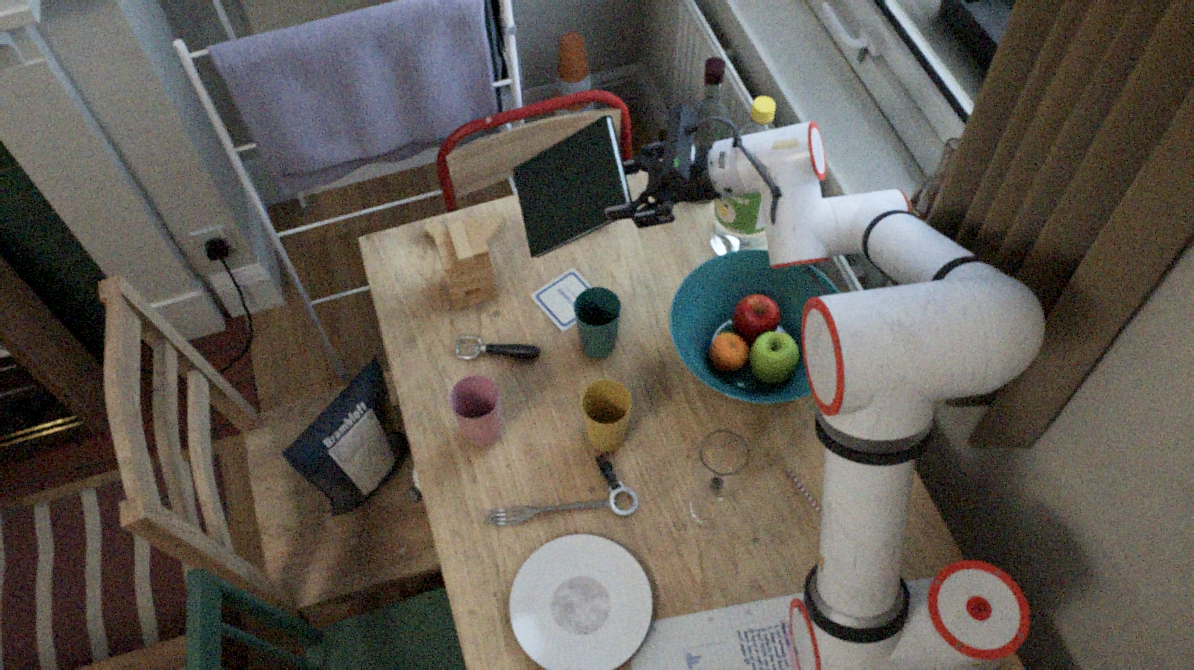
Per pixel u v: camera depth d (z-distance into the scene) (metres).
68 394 2.163
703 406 1.516
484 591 1.370
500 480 1.458
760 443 1.480
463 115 1.787
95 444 2.332
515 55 1.725
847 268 1.684
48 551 2.191
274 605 1.613
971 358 0.884
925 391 0.898
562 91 2.490
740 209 1.533
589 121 1.813
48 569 2.169
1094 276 0.992
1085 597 1.349
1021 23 0.981
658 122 2.695
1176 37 0.794
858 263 1.757
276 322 2.511
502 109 1.937
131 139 1.972
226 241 2.292
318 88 1.634
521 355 1.554
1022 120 1.040
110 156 1.940
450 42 1.644
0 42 1.611
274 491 1.774
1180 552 1.130
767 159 1.274
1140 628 1.245
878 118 1.760
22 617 2.112
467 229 1.542
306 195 2.734
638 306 1.617
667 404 1.519
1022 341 0.894
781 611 1.343
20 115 1.789
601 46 2.651
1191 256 0.988
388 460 1.722
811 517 1.415
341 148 1.759
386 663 1.607
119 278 1.429
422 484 1.458
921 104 1.676
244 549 2.189
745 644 1.321
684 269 1.654
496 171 1.846
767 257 1.553
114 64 1.817
